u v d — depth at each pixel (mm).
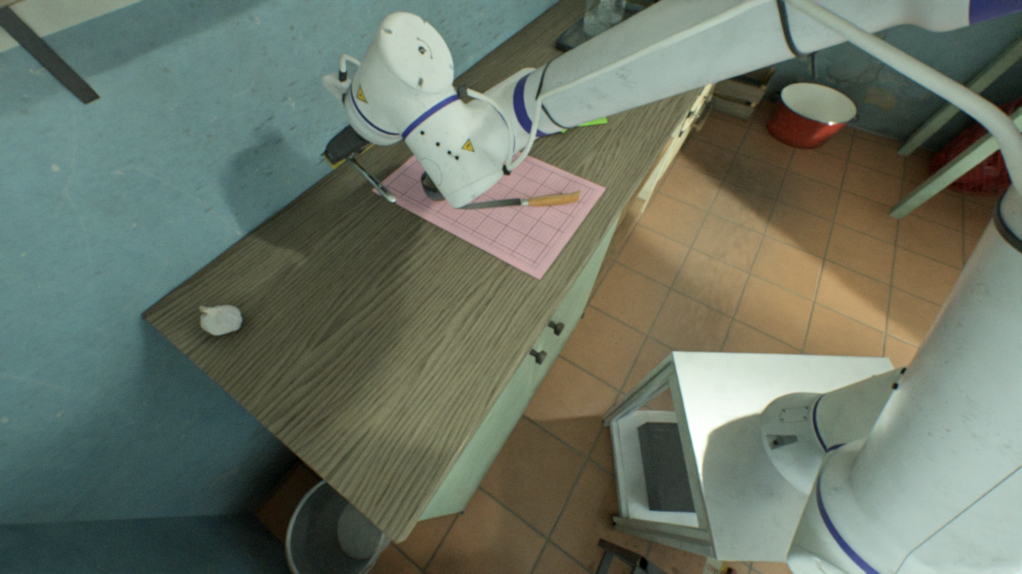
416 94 444
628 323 1611
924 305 1659
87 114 484
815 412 604
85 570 653
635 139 907
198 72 561
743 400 729
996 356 191
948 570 311
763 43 280
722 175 2116
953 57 1915
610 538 1197
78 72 461
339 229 752
